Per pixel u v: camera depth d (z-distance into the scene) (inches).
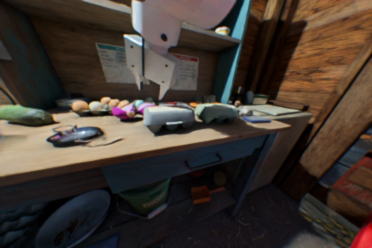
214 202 25.19
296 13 31.06
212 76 31.84
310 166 29.39
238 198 24.81
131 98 26.28
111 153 7.57
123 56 22.17
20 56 14.38
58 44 18.36
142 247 17.77
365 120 20.98
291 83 34.02
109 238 18.16
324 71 27.32
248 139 14.07
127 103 16.23
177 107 12.54
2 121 11.98
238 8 21.47
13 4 13.75
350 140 22.86
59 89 19.92
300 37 30.84
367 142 21.78
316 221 28.61
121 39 21.02
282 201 33.32
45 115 11.31
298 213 30.27
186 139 10.09
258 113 22.62
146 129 11.84
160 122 10.22
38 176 6.13
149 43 7.97
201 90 32.51
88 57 20.40
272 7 30.92
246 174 21.69
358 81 21.23
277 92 38.07
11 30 13.73
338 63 25.16
